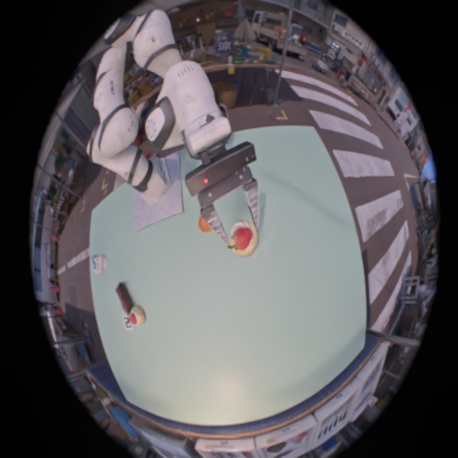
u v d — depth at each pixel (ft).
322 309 1.434
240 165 0.637
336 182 1.802
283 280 1.537
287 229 1.657
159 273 1.569
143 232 1.681
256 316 1.462
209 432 1.017
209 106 0.575
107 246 1.646
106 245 1.650
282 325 1.426
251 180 0.903
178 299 1.507
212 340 1.406
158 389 1.170
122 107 0.553
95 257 1.451
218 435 0.962
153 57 0.371
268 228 1.663
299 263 1.570
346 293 1.449
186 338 1.405
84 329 3.107
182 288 1.535
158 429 0.760
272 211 1.705
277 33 5.619
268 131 1.988
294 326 1.414
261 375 1.284
